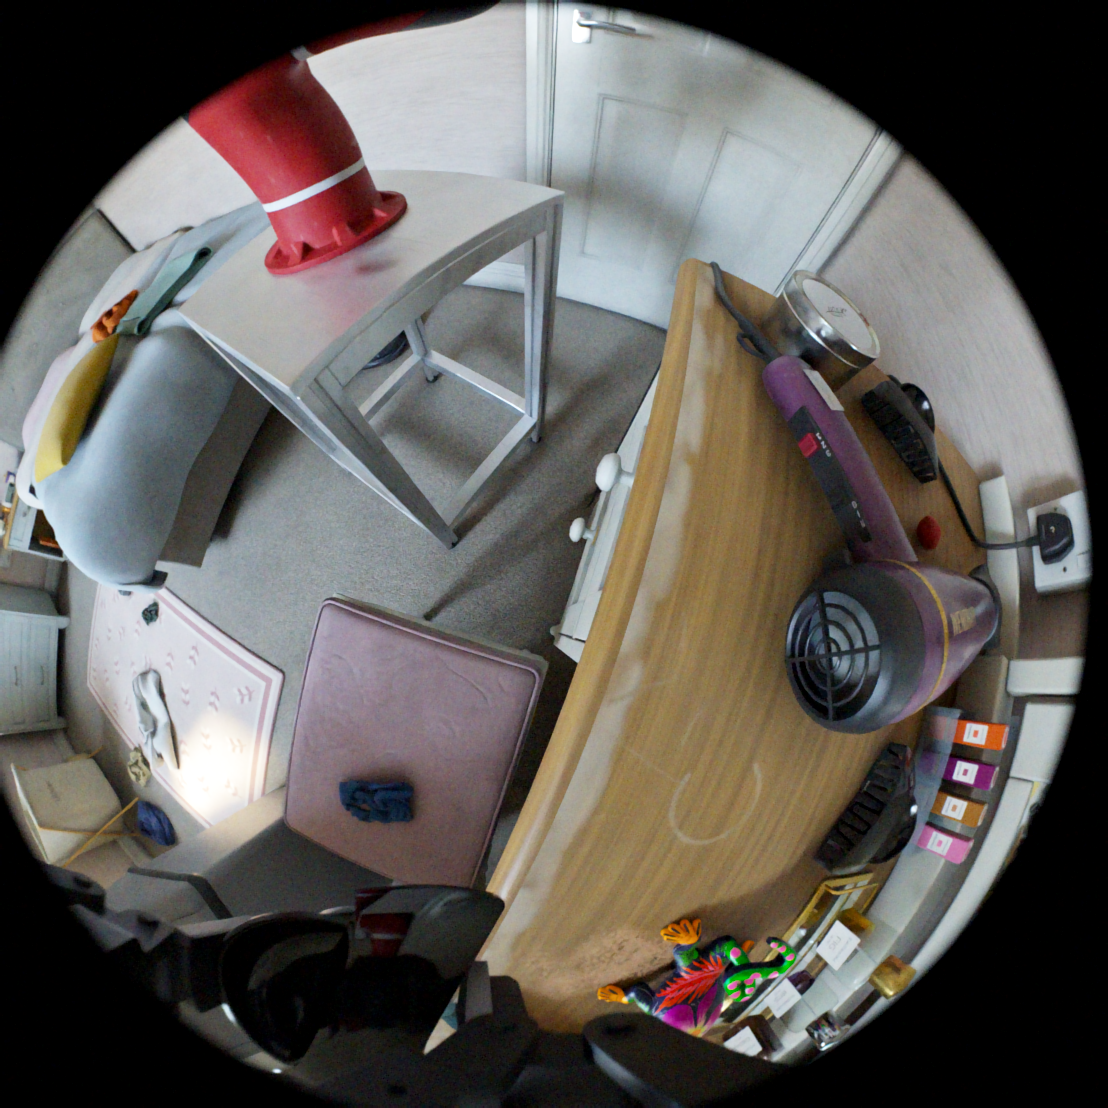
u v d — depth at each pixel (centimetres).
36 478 29.9
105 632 88.1
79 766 55.4
